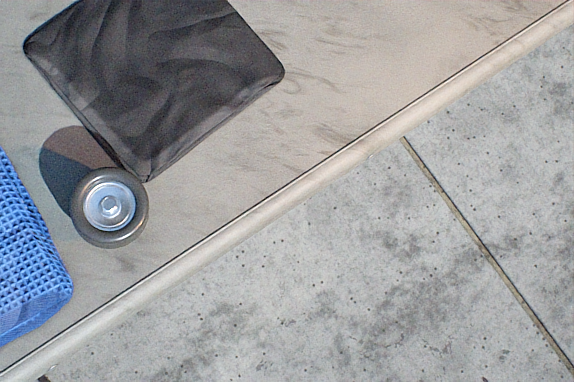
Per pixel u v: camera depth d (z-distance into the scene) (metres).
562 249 1.709
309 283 1.658
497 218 1.713
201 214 0.904
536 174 1.738
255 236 1.670
